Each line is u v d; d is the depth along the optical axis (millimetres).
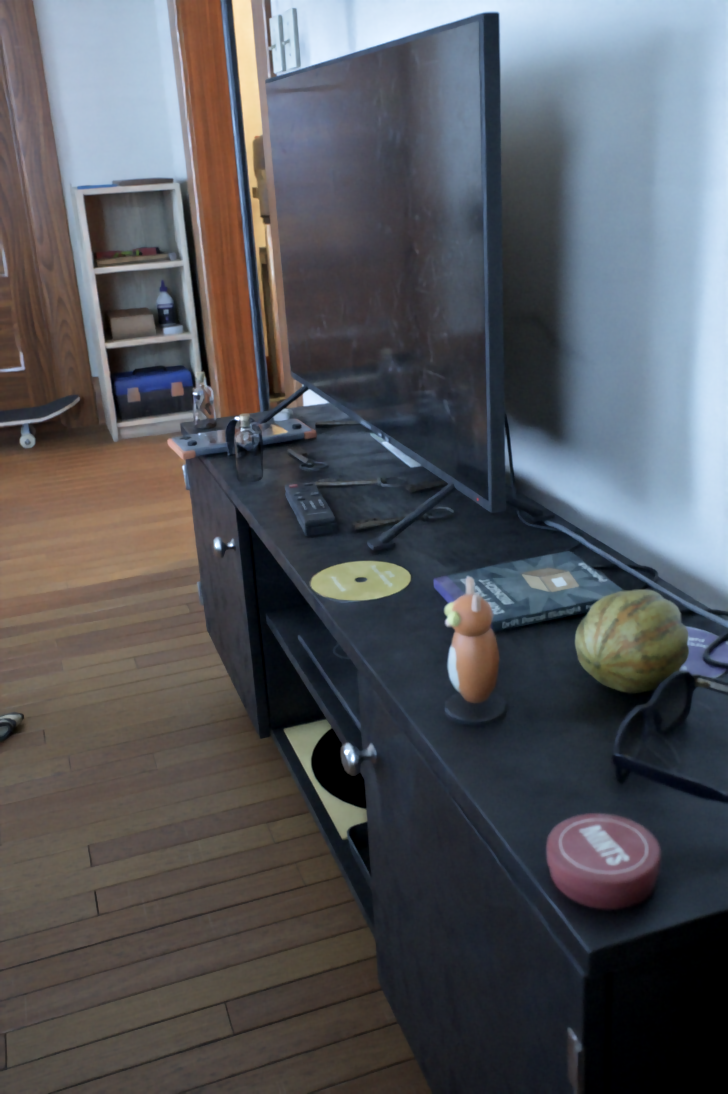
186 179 3800
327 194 1616
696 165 1098
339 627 1124
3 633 2406
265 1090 1212
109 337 3924
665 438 1232
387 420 1526
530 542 1321
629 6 1162
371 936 1431
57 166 3847
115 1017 1325
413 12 1702
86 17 3745
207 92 3504
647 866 699
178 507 3175
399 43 1256
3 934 1478
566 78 1306
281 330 2787
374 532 1386
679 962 703
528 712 939
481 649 904
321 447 1781
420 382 1374
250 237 2071
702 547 1200
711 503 1170
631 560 1250
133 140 3920
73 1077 1245
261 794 1755
